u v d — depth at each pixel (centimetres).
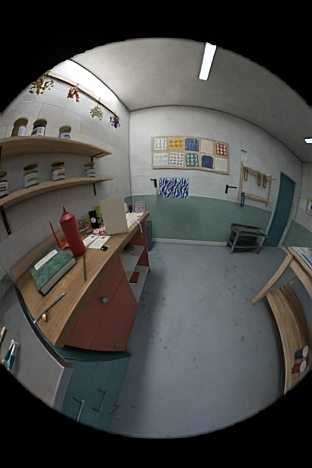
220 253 173.6
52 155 26.4
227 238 184.8
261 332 38.4
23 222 20.9
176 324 76.7
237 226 161.7
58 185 34.2
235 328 57.8
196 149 113.7
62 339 8.8
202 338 59.2
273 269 109.8
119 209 50.3
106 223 52.2
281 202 113.4
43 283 17.3
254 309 67.5
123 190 141.9
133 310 72.2
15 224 15.3
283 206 115.0
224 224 171.5
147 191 166.1
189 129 96.1
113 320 40.8
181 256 173.0
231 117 58.0
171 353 49.9
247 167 105.6
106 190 101.7
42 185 22.5
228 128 75.7
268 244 174.0
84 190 69.2
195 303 96.2
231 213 157.7
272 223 145.4
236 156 102.2
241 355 28.4
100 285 35.2
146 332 69.6
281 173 79.7
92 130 47.1
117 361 24.6
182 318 82.0
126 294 60.6
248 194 129.0
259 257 147.5
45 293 16.8
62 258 30.0
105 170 90.5
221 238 187.5
